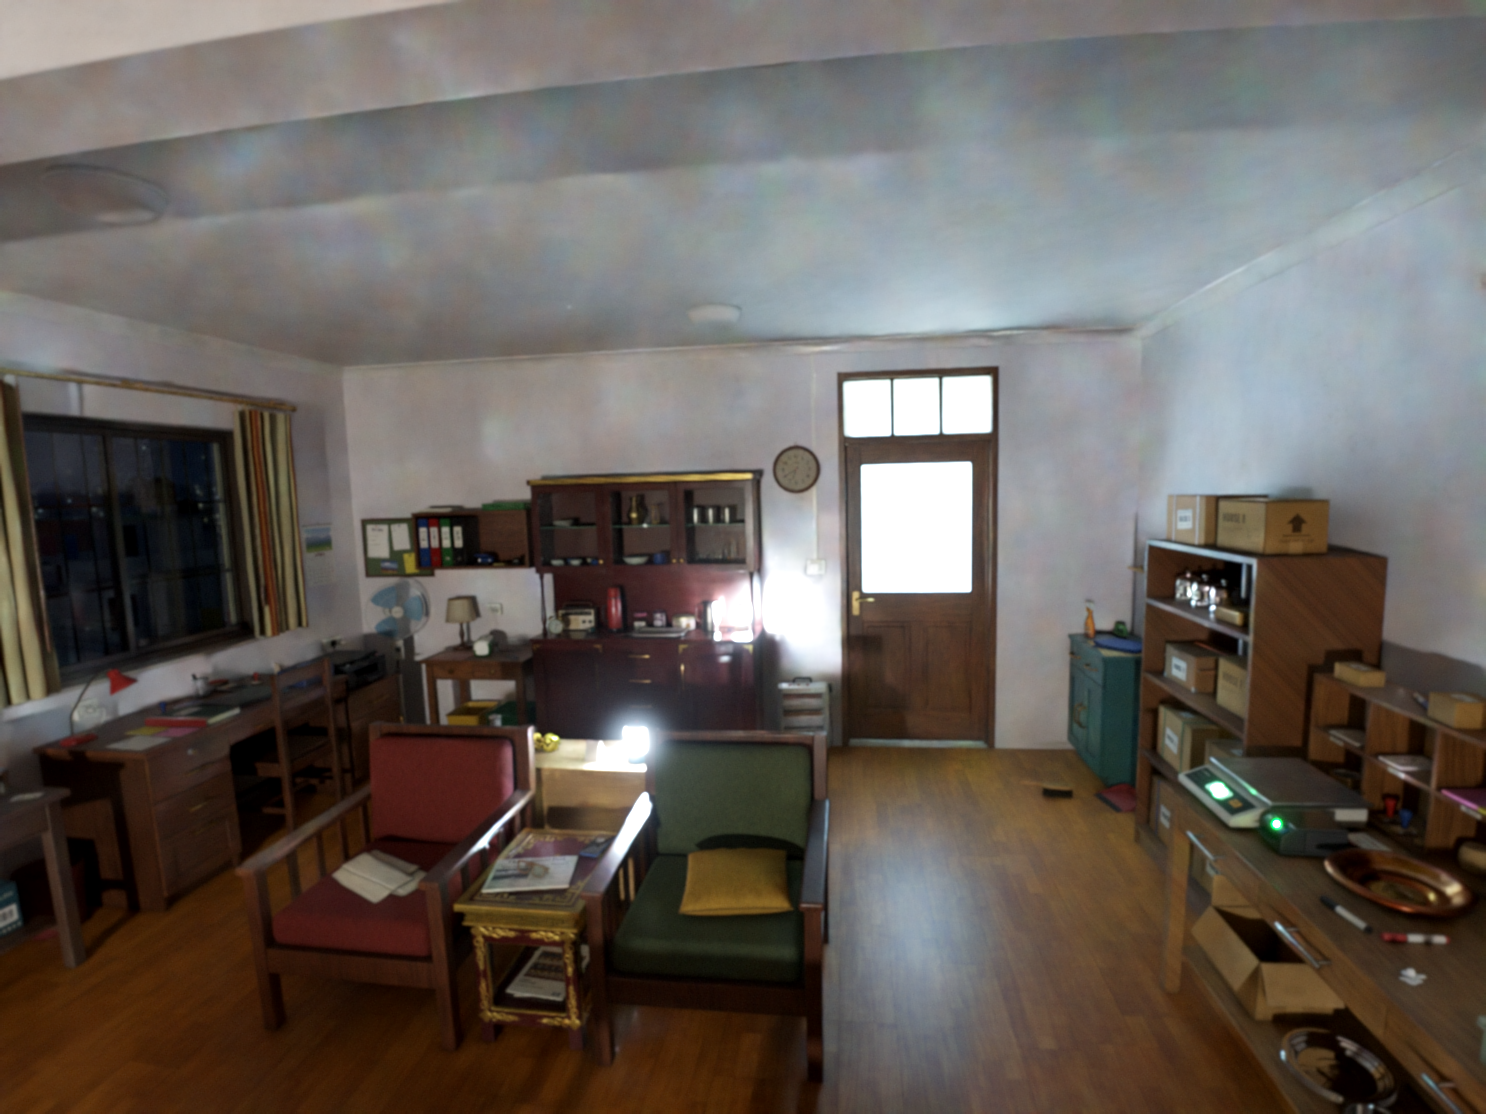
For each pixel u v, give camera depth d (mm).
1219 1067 2097
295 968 2304
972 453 4696
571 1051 2254
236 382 4156
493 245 2641
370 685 4458
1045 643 4668
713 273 3083
